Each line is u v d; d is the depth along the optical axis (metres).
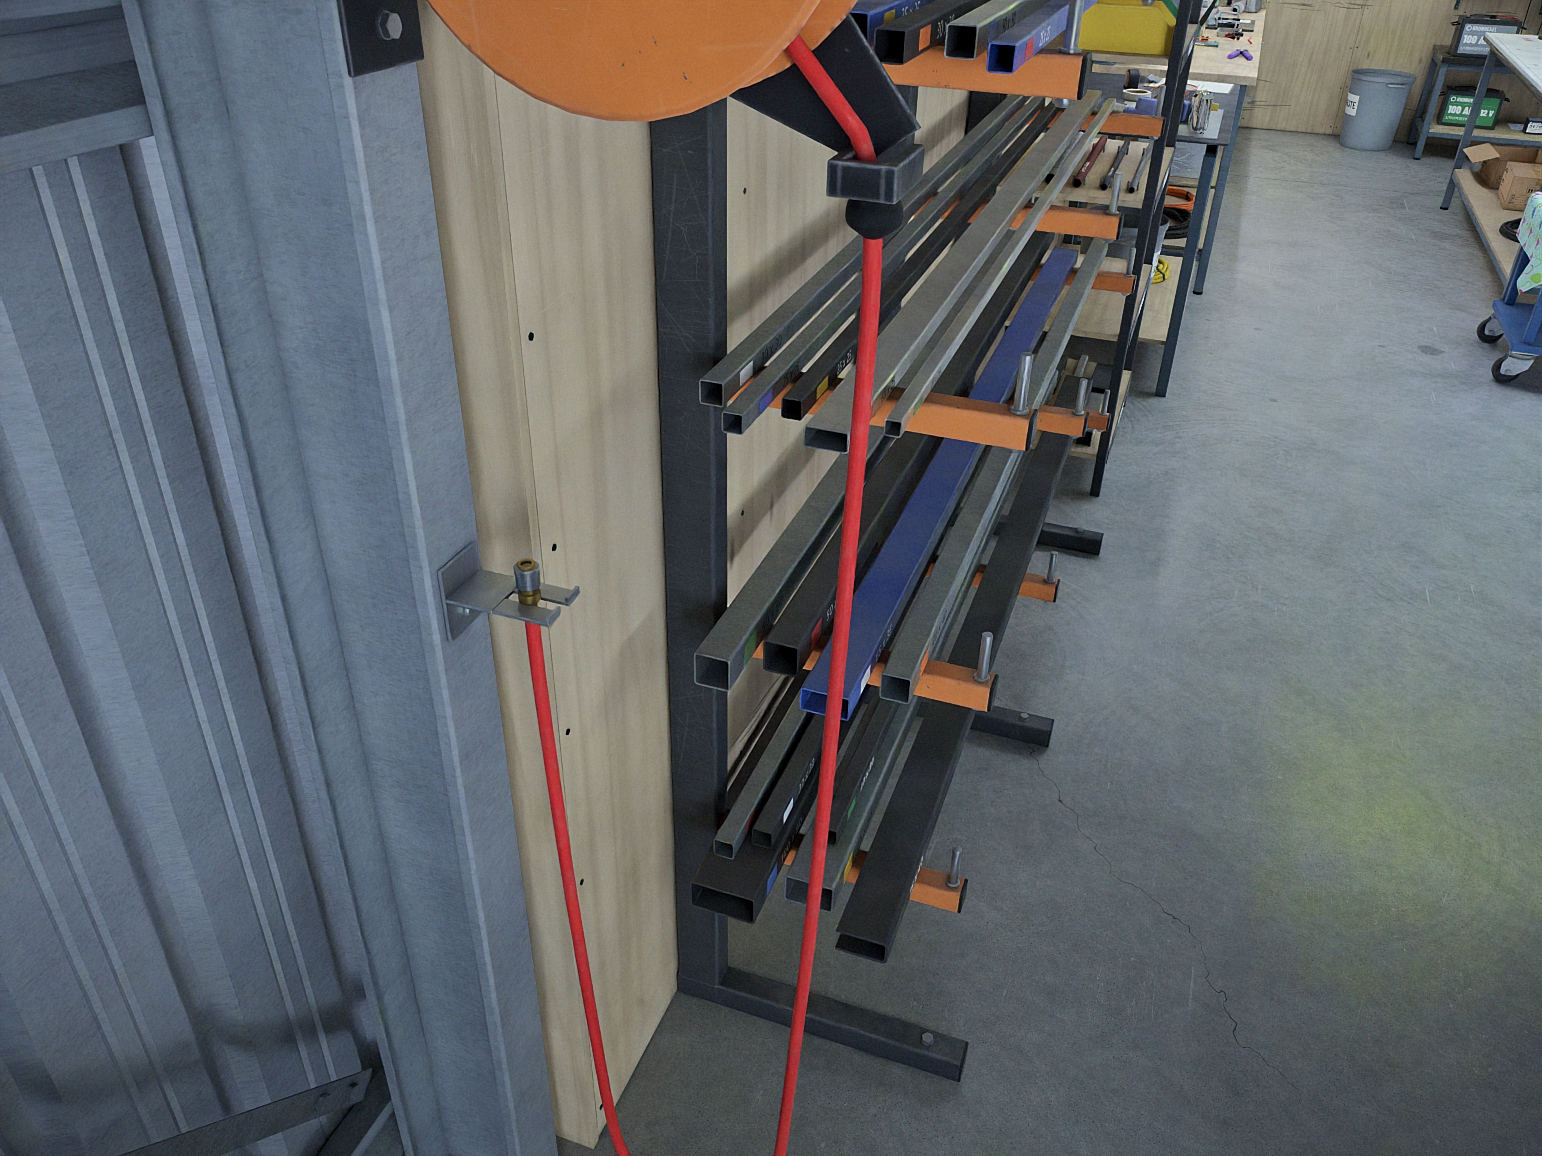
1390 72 7.923
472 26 0.795
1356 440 4.080
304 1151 1.575
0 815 1.027
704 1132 1.872
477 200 1.080
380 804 1.434
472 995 1.574
